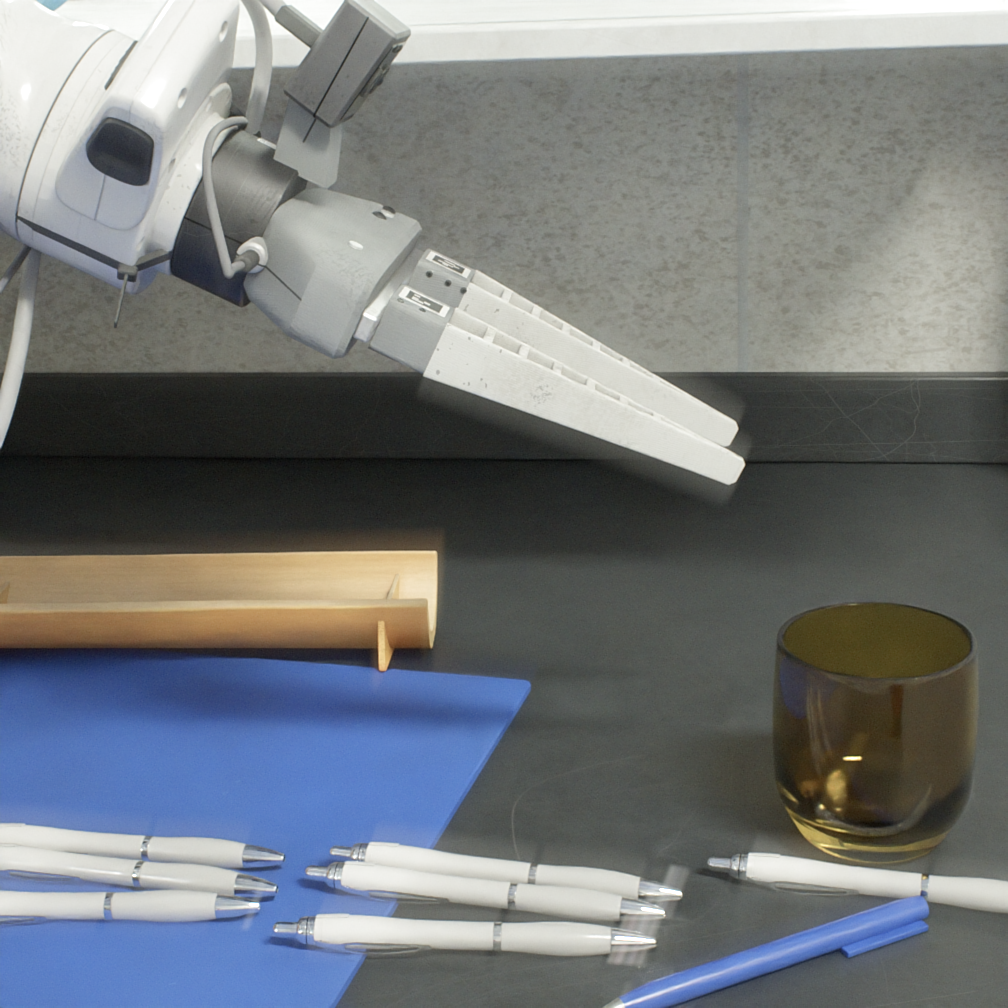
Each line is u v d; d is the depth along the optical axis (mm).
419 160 1152
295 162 644
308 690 848
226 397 1210
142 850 693
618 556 1011
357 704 830
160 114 575
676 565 993
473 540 1047
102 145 596
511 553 1023
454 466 1187
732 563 992
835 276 1133
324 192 684
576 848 701
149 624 864
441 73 1131
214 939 645
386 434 1200
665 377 1156
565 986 612
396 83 1138
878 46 684
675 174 1128
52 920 662
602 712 817
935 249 1117
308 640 872
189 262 644
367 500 1126
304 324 601
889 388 1133
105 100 577
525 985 614
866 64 1087
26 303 667
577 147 1132
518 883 655
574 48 703
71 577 930
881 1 754
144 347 1227
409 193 1160
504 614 935
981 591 937
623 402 637
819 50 689
